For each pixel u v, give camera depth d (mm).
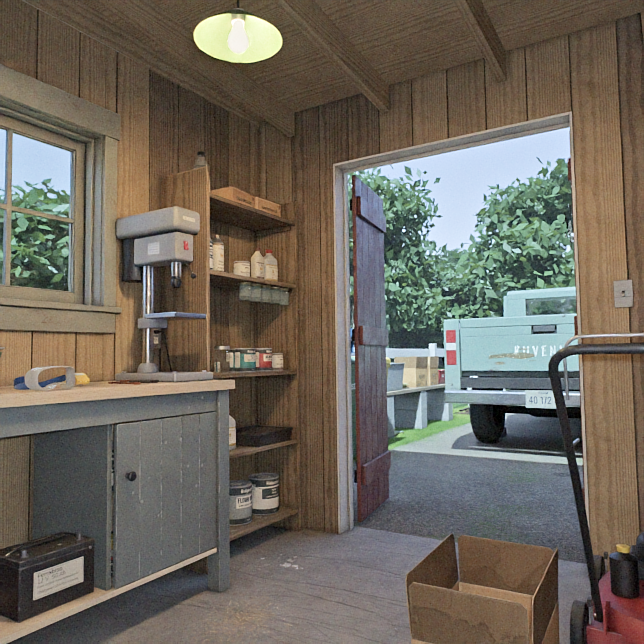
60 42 2356
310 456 3179
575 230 2506
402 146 2967
